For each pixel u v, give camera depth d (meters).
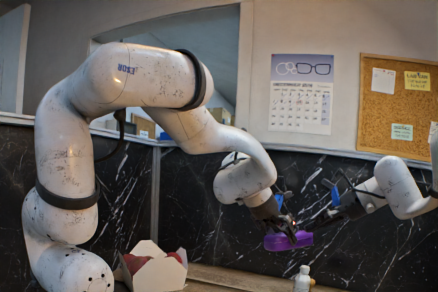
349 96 1.026
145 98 0.312
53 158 0.326
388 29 0.851
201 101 0.358
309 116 1.128
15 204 0.749
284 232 0.713
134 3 1.278
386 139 1.004
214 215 1.367
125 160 1.196
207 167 1.316
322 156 1.082
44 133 0.318
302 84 1.095
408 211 0.465
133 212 1.334
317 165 1.102
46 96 0.335
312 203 1.155
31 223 0.398
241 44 1.135
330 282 1.206
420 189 0.932
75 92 0.316
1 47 1.088
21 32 1.020
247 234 1.321
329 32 0.966
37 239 0.440
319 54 1.018
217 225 1.374
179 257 1.105
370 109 0.996
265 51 1.113
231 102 4.835
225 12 1.161
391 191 0.486
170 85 0.320
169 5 1.200
